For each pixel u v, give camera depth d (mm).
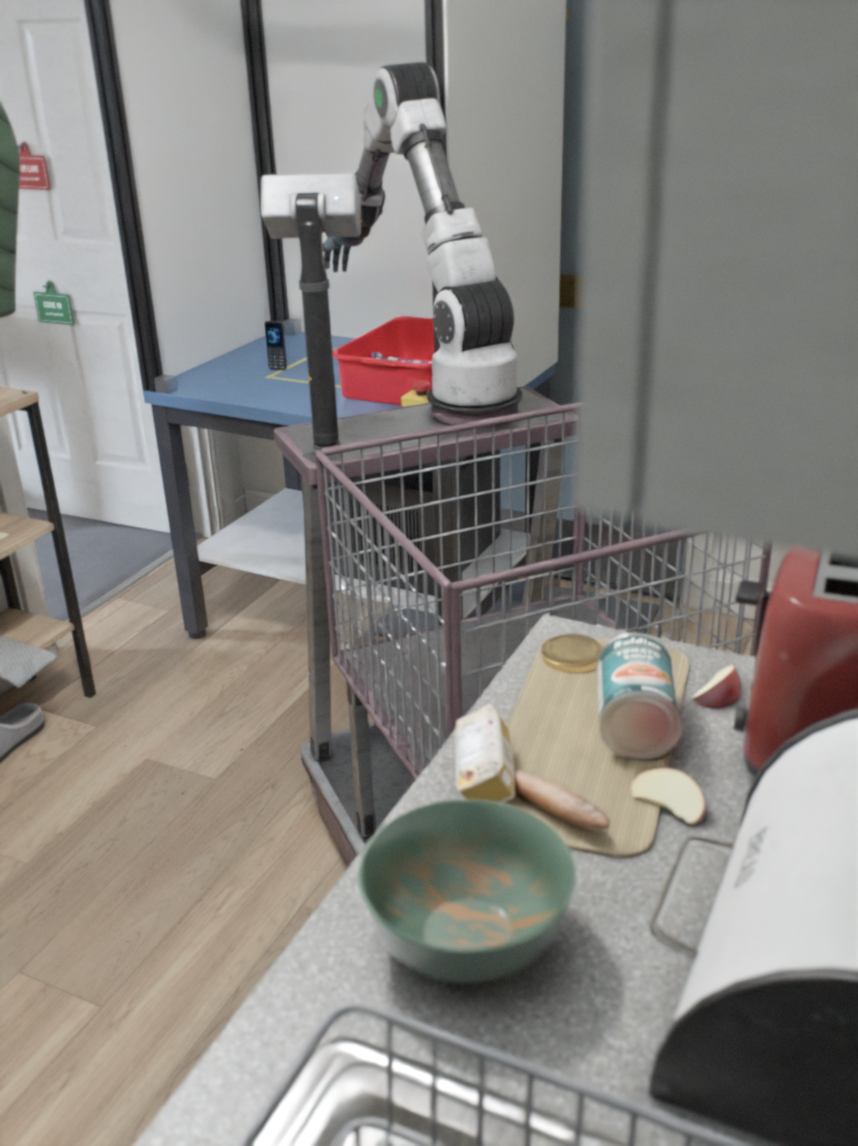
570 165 2782
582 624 1297
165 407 2756
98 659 2988
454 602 1400
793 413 286
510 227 2448
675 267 283
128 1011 1941
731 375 288
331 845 2305
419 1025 656
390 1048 674
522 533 3056
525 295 2595
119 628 3133
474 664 1940
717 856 945
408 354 2914
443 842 916
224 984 1988
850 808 776
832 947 660
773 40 252
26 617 2761
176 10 2616
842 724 883
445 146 2129
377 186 2278
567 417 2034
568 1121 725
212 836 2341
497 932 867
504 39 2252
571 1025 796
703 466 302
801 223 266
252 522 3174
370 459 1889
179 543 2934
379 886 871
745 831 873
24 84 3152
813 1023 654
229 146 2877
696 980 740
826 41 248
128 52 2505
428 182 1971
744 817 966
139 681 2885
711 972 722
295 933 2091
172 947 2070
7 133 2285
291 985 836
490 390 1978
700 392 294
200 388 2754
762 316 279
